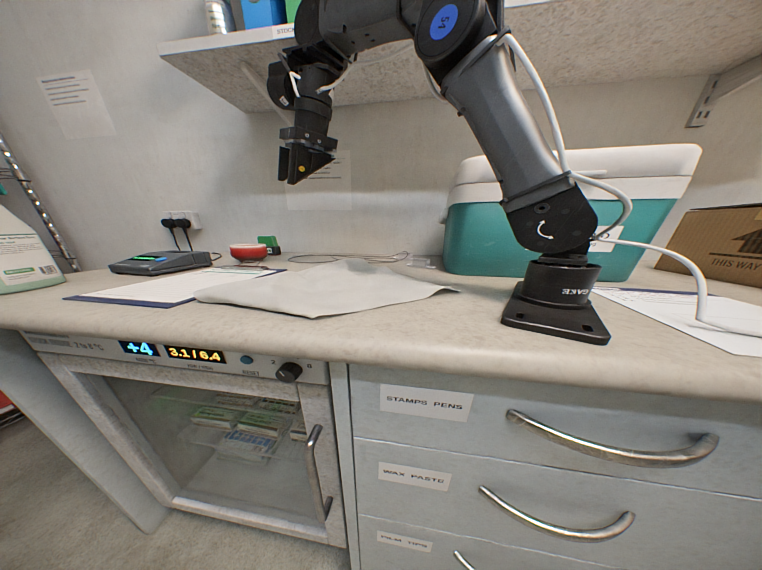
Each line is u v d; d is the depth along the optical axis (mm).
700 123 489
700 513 224
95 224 881
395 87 501
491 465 244
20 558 550
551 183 206
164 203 794
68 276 411
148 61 618
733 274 370
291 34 367
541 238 226
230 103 569
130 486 539
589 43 379
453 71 223
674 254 225
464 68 217
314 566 538
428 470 267
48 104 712
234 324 214
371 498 318
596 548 280
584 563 299
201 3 548
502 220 369
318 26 305
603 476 224
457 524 310
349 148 629
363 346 184
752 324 214
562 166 195
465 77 219
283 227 760
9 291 304
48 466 759
